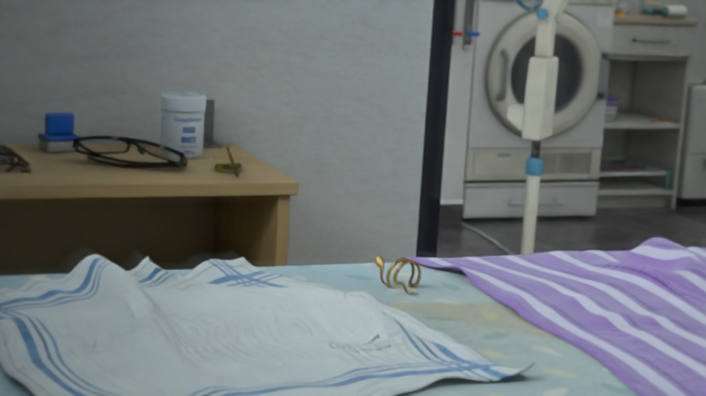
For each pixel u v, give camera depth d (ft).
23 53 6.354
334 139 6.989
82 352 2.362
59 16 6.379
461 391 2.285
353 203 7.097
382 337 2.462
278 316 2.620
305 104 6.896
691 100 19.536
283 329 2.550
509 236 17.229
